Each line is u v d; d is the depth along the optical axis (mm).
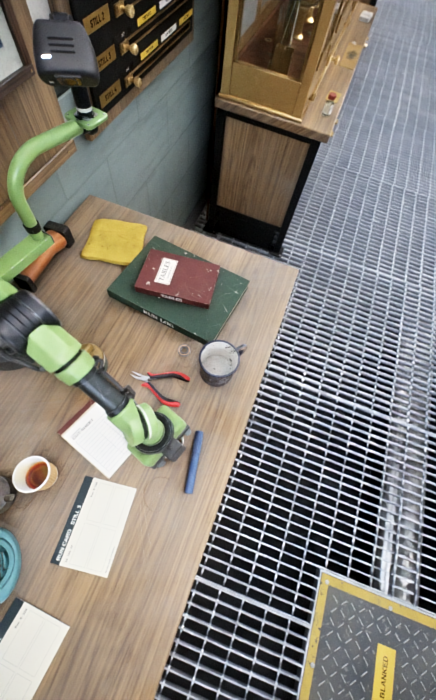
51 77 487
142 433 443
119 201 1182
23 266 675
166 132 1331
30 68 627
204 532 611
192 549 596
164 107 1241
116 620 540
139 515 611
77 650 518
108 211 945
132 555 582
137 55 922
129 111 1039
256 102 1406
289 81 1300
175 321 772
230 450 683
